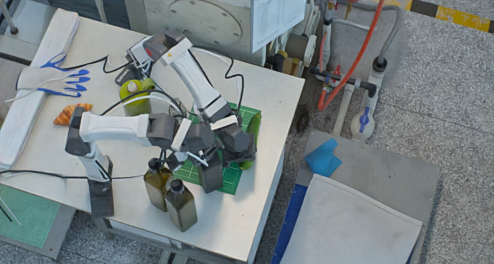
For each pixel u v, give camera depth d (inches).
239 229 99.90
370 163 129.76
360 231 120.38
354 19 145.38
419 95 139.10
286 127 105.49
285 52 120.01
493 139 135.65
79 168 103.30
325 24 132.61
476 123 136.87
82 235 129.23
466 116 137.42
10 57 137.39
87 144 87.99
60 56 108.15
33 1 135.21
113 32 111.49
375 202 125.97
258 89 107.77
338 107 138.24
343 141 131.35
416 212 126.34
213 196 101.67
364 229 120.66
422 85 139.88
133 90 97.96
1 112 132.51
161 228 100.00
